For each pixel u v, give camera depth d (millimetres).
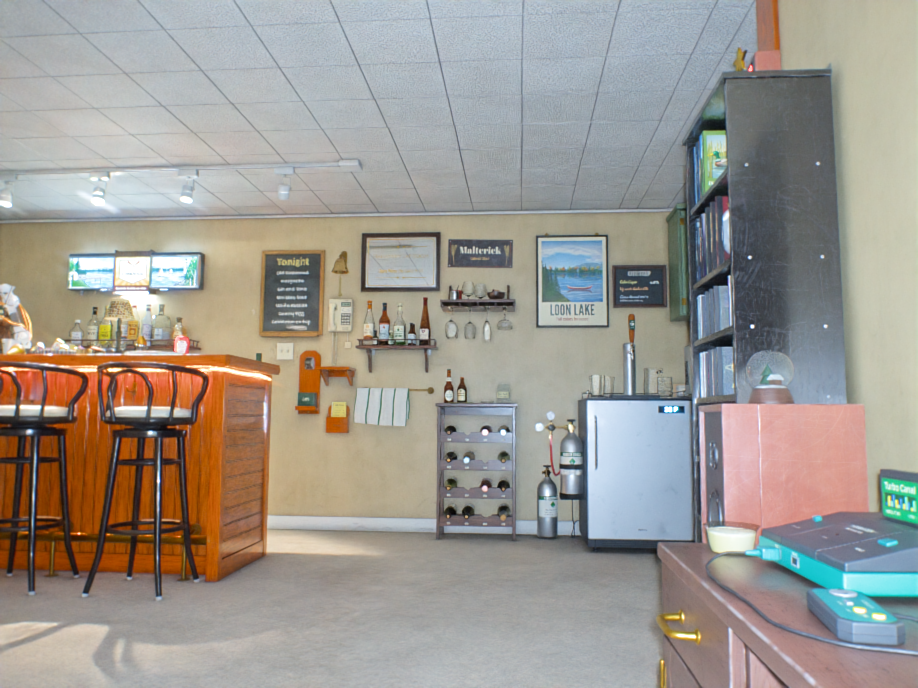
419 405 4861
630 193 4538
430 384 4870
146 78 3020
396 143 3734
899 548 838
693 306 2028
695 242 2046
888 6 1430
